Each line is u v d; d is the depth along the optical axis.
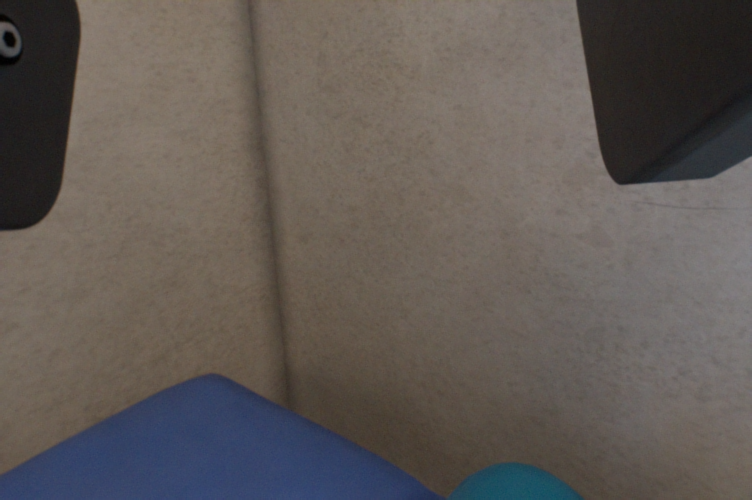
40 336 0.729
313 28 0.841
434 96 0.728
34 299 0.720
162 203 0.840
